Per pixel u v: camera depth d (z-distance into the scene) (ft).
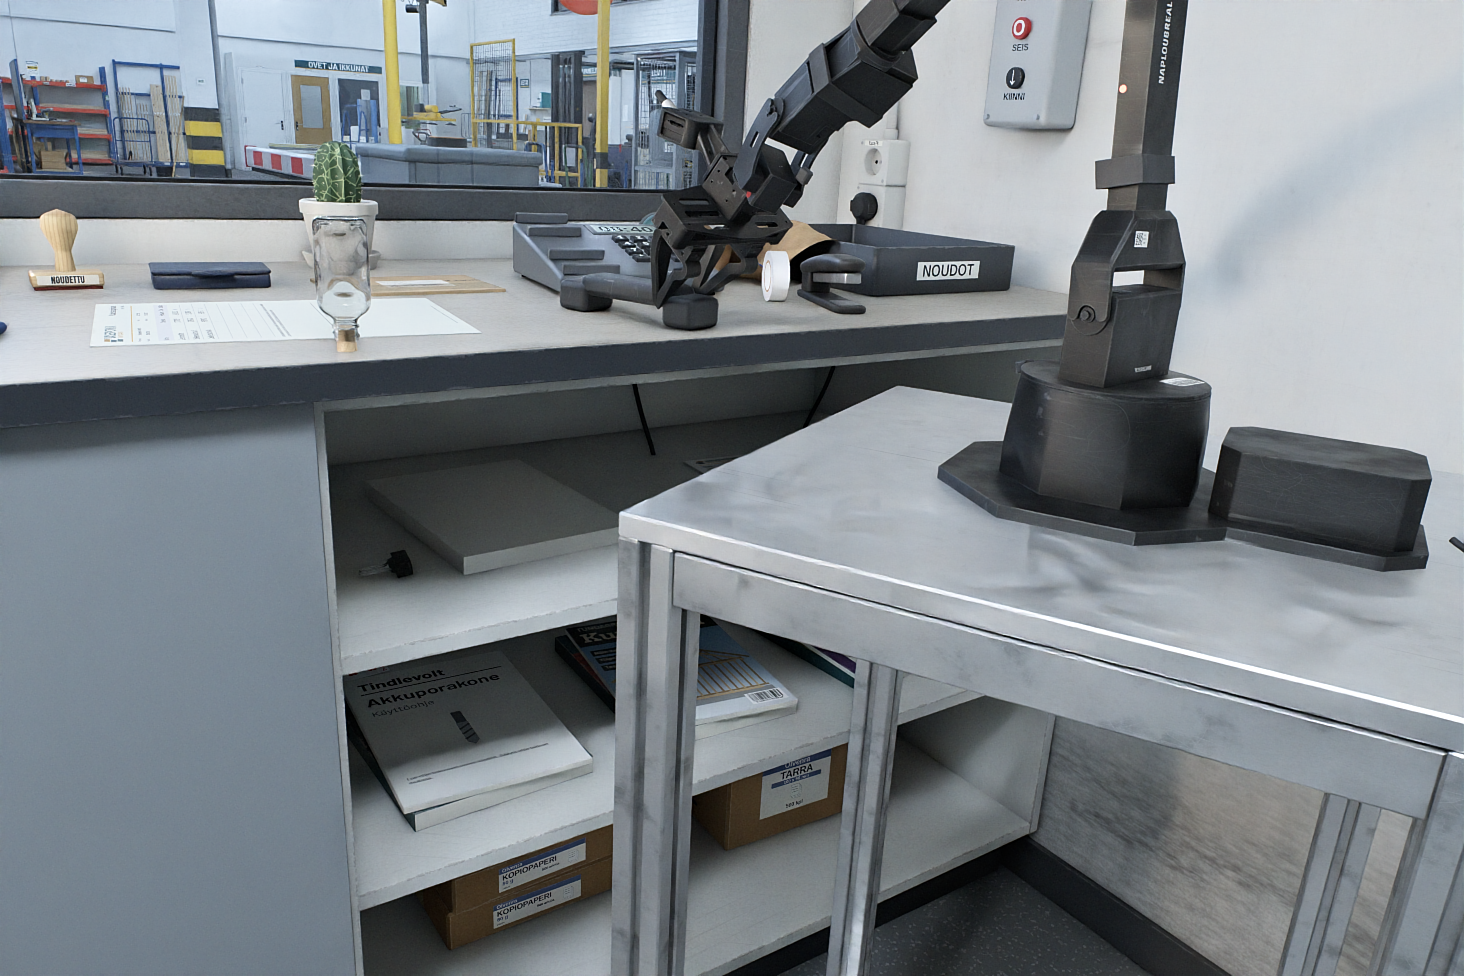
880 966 4.824
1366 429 3.793
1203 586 1.924
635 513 2.144
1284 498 2.137
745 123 5.472
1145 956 4.872
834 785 5.187
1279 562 2.064
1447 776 1.524
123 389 2.360
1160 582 1.932
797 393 6.144
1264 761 1.652
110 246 4.052
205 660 2.691
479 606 3.407
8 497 2.346
